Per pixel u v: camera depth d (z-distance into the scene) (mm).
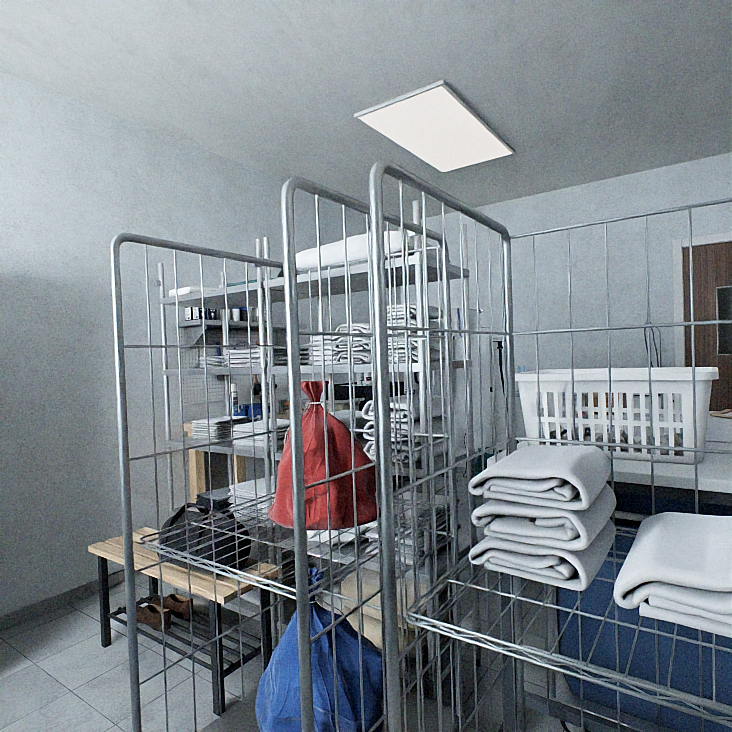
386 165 873
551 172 4130
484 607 2463
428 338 1013
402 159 3742
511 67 2586
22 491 2500
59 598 2621
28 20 2107
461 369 5195
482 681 1908
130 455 2966
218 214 3532
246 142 3355
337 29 2237
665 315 4125
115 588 2824
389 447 866
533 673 1944
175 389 3223
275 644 2120
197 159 3395
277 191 4020
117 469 2900
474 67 2573
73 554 2693
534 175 4186
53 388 2627
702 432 1405
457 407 5237
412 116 3027
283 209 923
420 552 1764
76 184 2742
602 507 1044
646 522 1087
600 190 4372
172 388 3205
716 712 1366
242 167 3722
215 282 3499
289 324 927
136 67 2467
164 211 3182
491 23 2235
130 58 2393
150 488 3067
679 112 3152
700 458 1418
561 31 2309
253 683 1946
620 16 2219
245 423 2384
